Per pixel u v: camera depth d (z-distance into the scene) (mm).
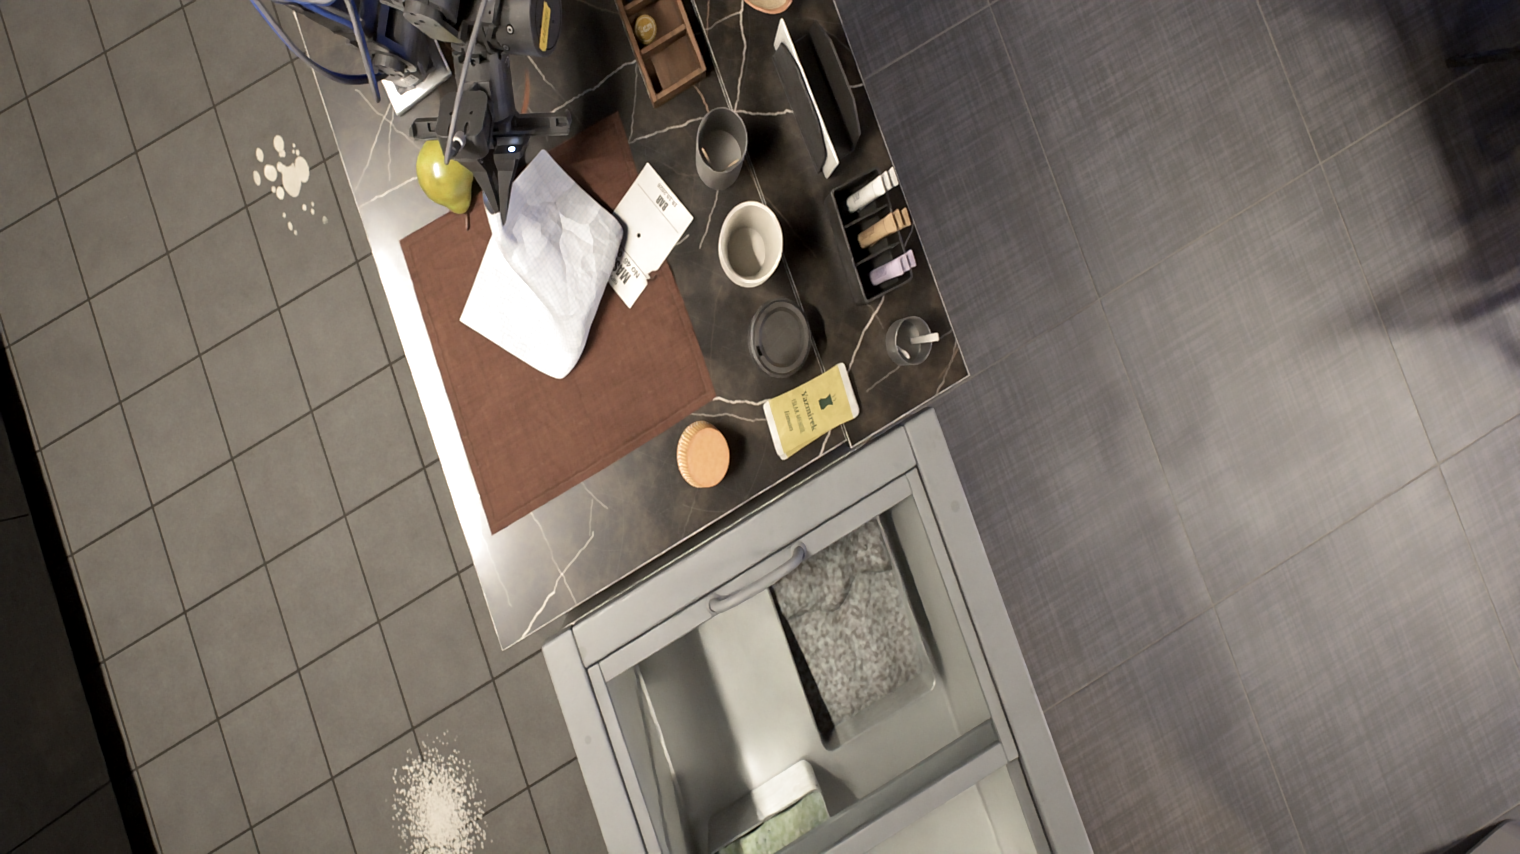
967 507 1061
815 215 1061
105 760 1910
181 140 1996
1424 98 2005
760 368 1026
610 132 1065
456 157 802
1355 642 1936
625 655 1055
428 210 1060
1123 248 1985
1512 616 1940
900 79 2006
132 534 1946
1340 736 1925
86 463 1955
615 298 1054
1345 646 1936
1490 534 1950
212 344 1970
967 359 1970
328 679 1929
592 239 1019
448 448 1044
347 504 1951
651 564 1148
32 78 2004
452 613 1937
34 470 1954
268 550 1945
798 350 1007
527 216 970
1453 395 1967
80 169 1992
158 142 1996
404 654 1932
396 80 985
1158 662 1933
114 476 1953
